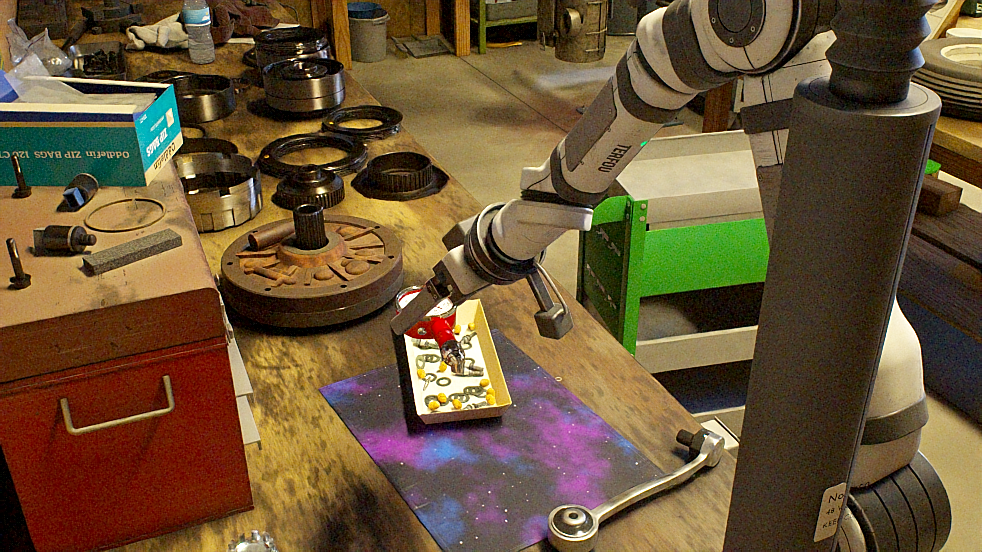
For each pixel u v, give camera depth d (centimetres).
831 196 35.2
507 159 428.7
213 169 170.7
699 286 216.6
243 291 128.3
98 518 92.4
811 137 35.0
